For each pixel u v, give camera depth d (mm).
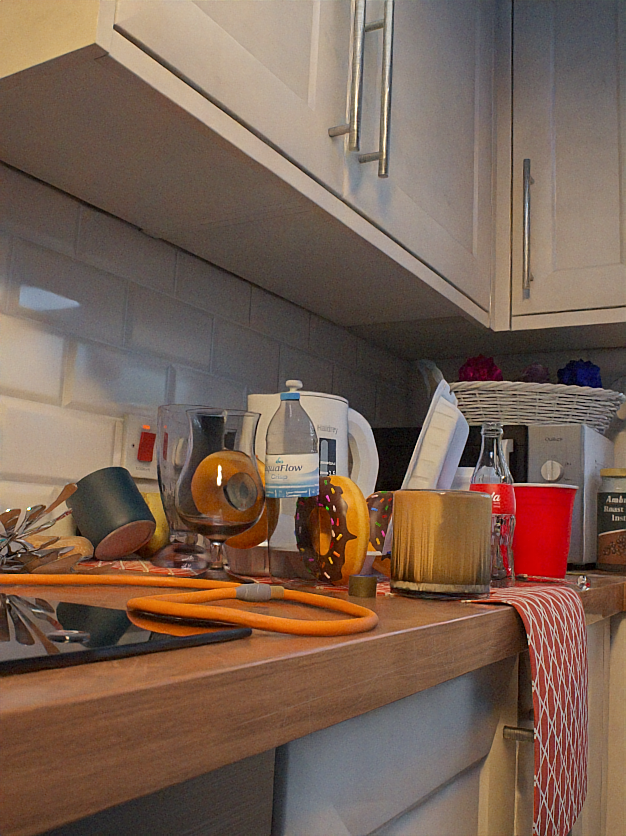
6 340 952
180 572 852
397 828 512
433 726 552
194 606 414
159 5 718
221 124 802
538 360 1806
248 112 837
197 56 764
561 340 1689
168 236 1181
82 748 253
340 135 1012
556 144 1526
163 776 285
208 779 345
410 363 1966
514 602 659
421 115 1262
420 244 1226
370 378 1793
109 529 946
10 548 722
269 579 815
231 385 1340
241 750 326
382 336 1735
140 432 1133
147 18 703
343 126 973
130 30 684
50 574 687
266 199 1028
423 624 499
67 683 272
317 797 416
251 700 333
